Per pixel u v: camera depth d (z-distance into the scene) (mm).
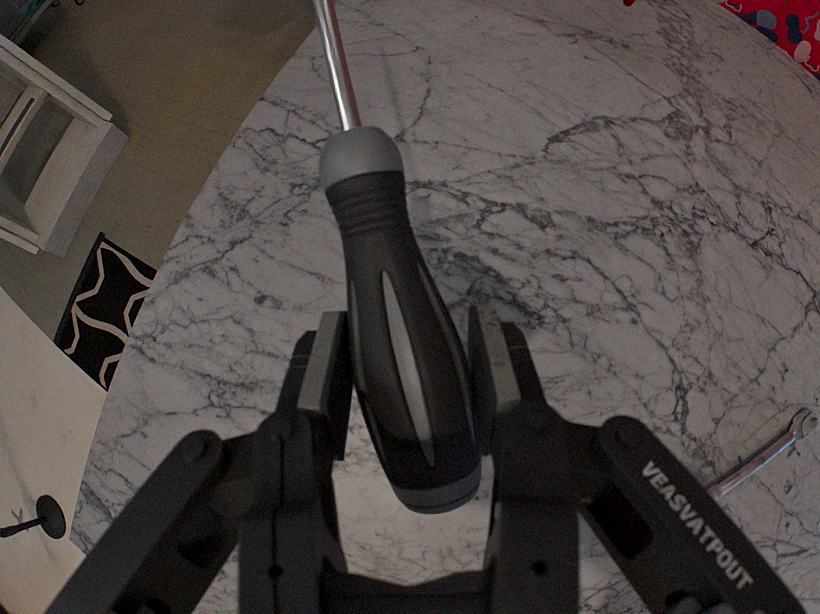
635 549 63
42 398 1151
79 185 1190
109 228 1267
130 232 1261
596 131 416
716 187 403
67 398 1152
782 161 412
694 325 374
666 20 457
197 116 1340
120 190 1295
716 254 388
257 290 389
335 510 79
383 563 340
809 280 380
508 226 396
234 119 1330
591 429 74
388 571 338
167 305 388
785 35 429
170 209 1271
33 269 1250
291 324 382
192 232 402
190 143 1318
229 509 72
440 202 401
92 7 1561
